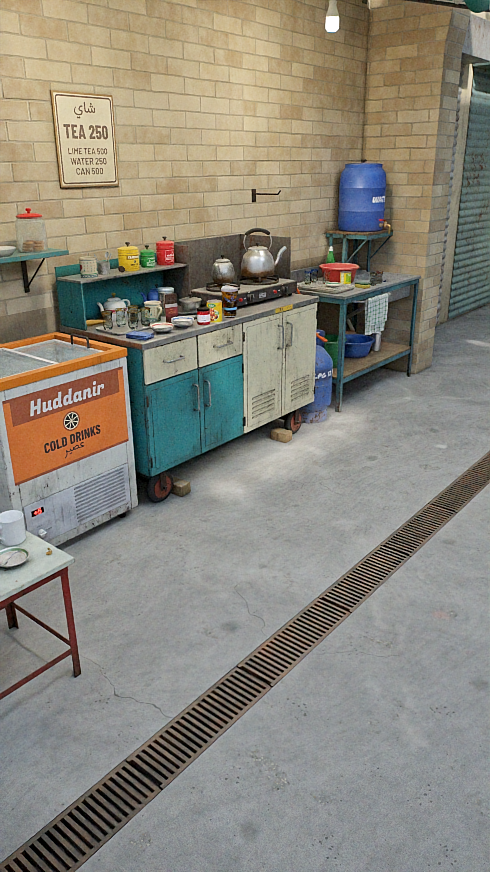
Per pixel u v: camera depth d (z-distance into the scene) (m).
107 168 3.297
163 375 3.064
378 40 4.733
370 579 2.710
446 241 6.601
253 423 3.702
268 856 1.620
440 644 2.335
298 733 1.975
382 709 2.059
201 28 3.561
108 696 2.122
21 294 3.108
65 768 1.866
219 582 2.701
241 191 4.117
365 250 5.302
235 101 3.891
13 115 2.869
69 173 3.138
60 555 2.058
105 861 1.611
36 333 3.221
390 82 4.769
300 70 4.278
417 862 1.600
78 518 2.924
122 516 3.207
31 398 2.595
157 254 3.518
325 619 2.490
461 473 3.626
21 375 2.551
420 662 2.252
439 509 3.261
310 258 4.866
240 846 1.645
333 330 5.354
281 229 4.518
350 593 2.631
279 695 2.119
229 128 3.906
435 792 1.781
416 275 5.002
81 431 2.829
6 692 1.989
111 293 3.334
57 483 2.796
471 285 7.415
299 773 1.844
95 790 1.801
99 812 1.737
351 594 2.629
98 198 3.313
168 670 2.230
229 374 3.435
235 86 3.862
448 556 2.860
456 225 6.729
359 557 2.862
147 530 3.094
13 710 2.069
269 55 4.021
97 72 3.137
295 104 4.320
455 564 2.802
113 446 2.993
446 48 4.486
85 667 2.247
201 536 3.039
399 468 3.695
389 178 4.993
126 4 3.169
